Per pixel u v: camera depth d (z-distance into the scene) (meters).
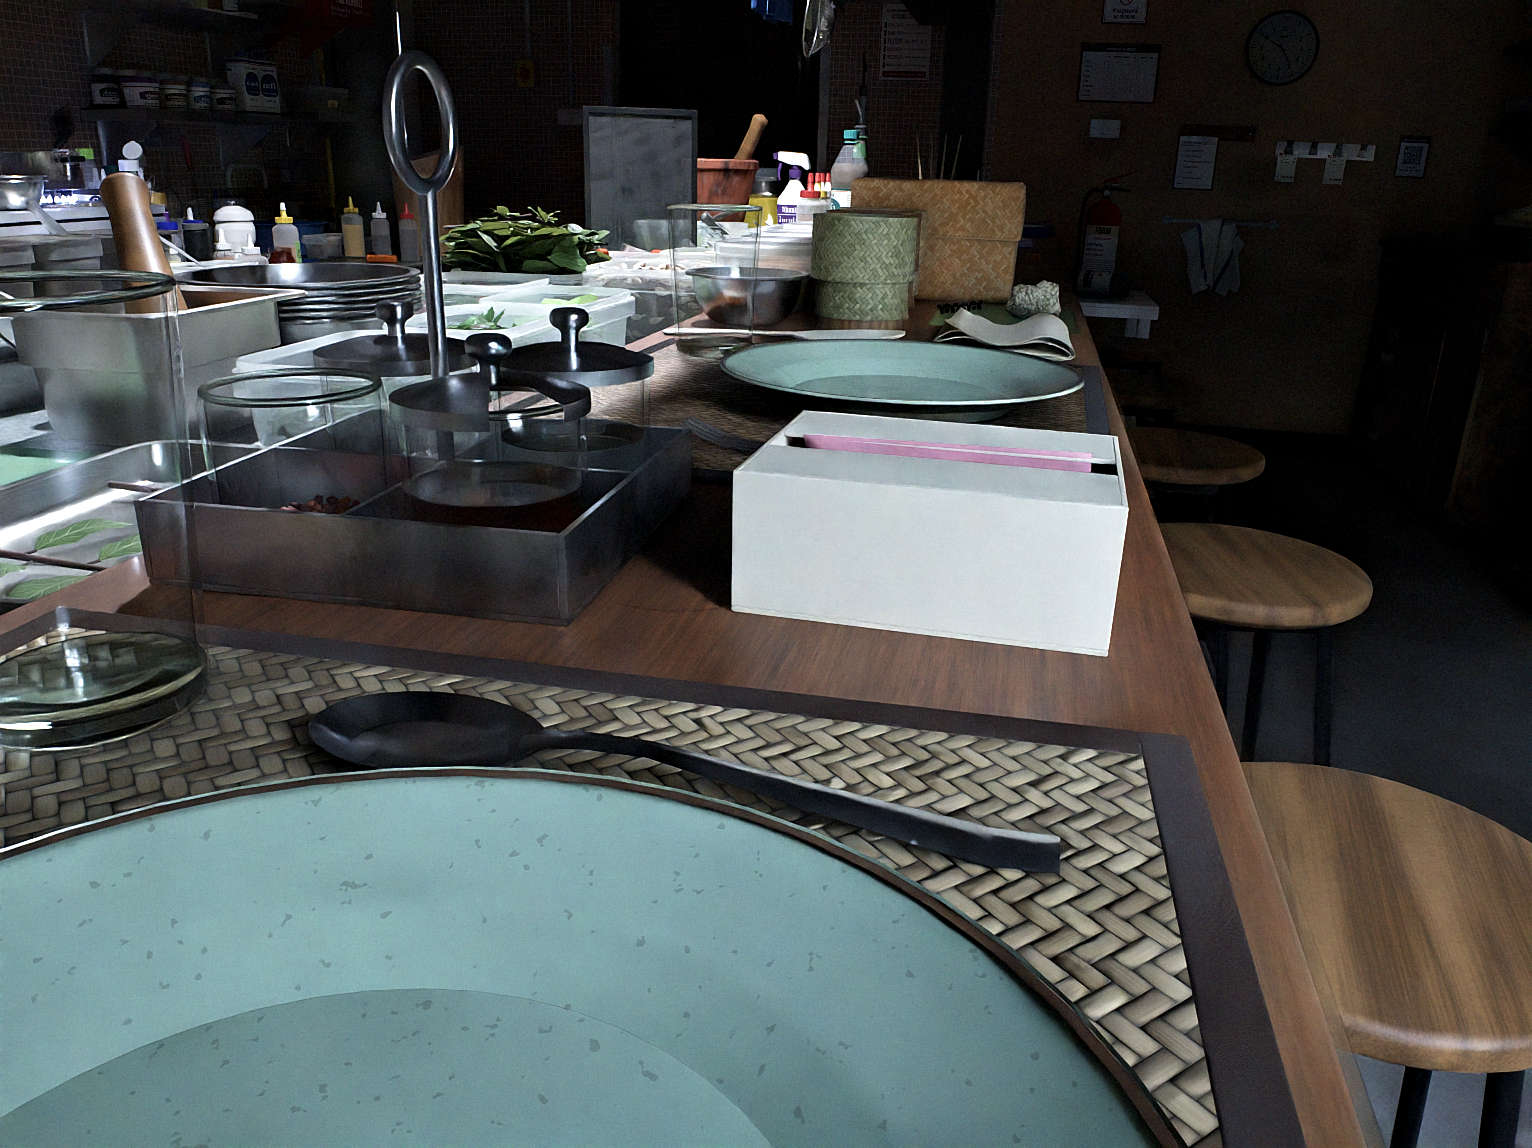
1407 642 2.803
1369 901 0.714
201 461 0.704
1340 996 0.626
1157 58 4.353
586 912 0.196
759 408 0.681
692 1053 0.176
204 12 3.276
